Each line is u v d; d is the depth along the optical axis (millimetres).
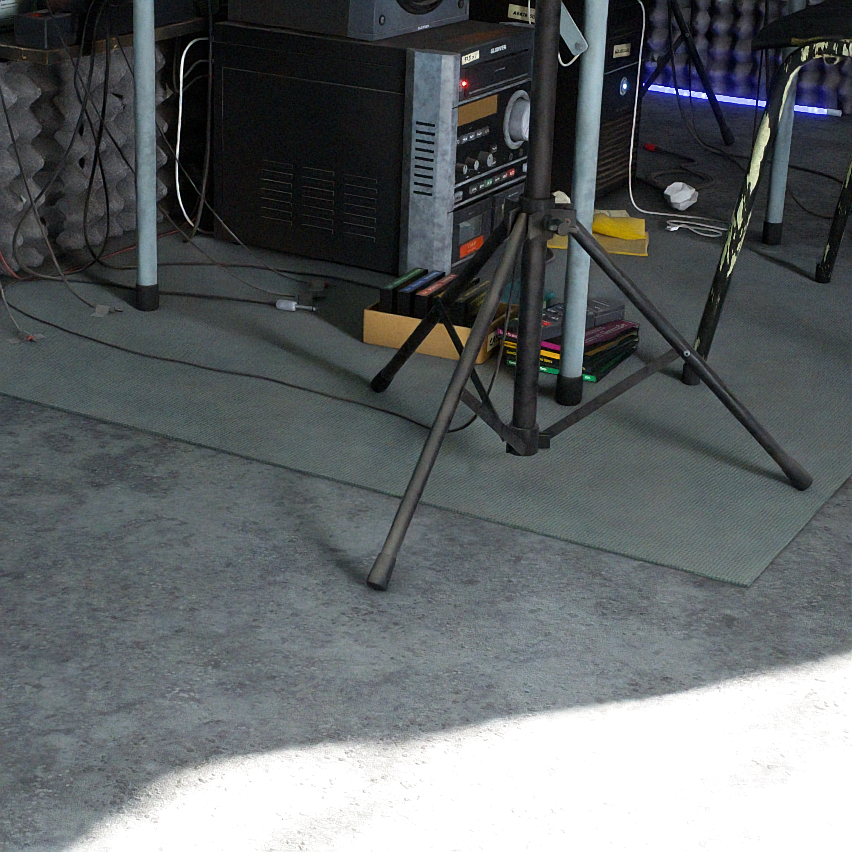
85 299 2531
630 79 3139
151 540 1840
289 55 2644
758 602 1766
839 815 1430
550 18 1814
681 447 2115
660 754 1504
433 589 1765
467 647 1660
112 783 1432
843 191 2675
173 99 2883
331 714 1542
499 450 2085
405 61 2558
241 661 1619
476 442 2104
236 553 1820
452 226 2605
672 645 1679
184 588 1745
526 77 2738
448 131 2543
